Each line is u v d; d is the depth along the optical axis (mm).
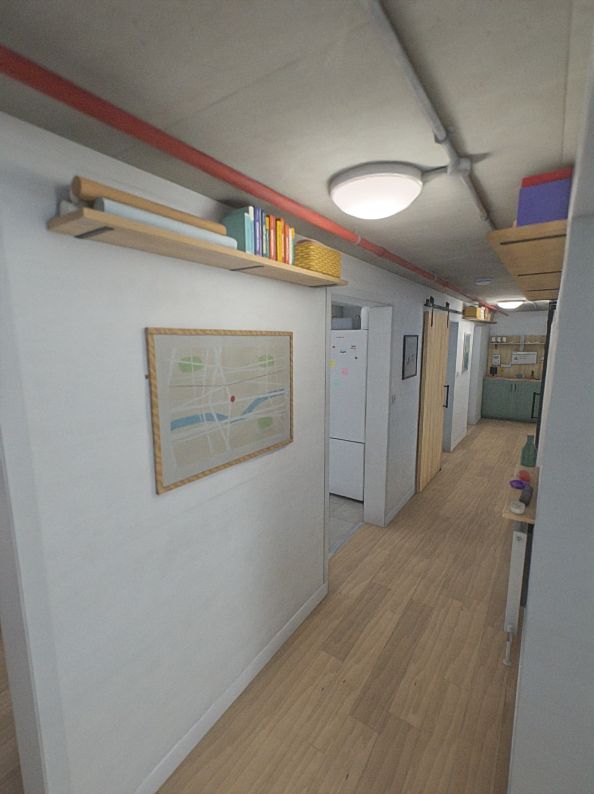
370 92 822
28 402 986
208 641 1638
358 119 922
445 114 905
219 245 1225
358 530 3406
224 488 1635
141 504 1296
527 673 1044
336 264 1901
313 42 684
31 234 959
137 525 1290
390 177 1169
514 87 812
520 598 2115
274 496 1956
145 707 1390
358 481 3915
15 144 916
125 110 882
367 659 2043
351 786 1471
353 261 2468
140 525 1300
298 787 1469
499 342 7967
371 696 1834
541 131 986
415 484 4221
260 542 1890
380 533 3352
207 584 1601
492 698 1824
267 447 1845
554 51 713
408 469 3957
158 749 1460
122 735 1319
